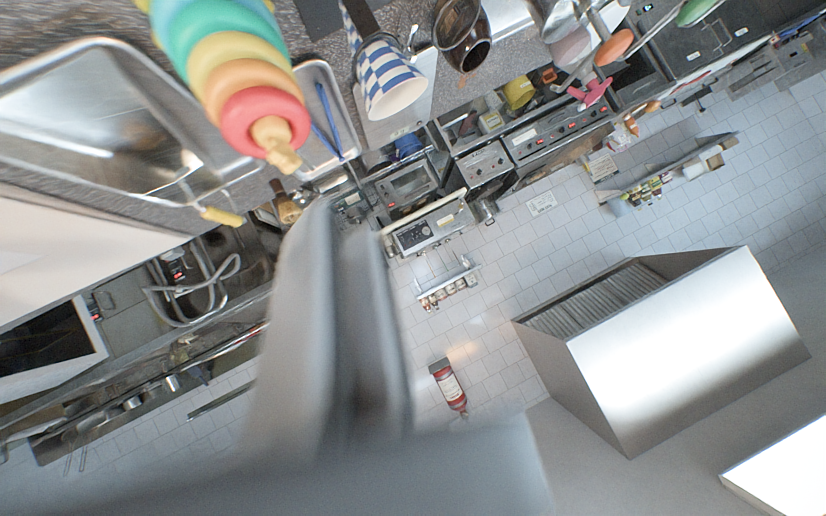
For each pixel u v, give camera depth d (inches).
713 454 54.83
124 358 65.75
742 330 63.63
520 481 2.03
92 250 21.85
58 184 15.93
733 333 63.56
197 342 77.74
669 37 74.96
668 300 63.77
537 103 96.11
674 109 102.78
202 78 9.78
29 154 12.45
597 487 59.74
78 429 84.94
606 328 63.19
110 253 23.33
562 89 17.58
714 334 63.48
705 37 75.11
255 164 21.82
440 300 91.92
